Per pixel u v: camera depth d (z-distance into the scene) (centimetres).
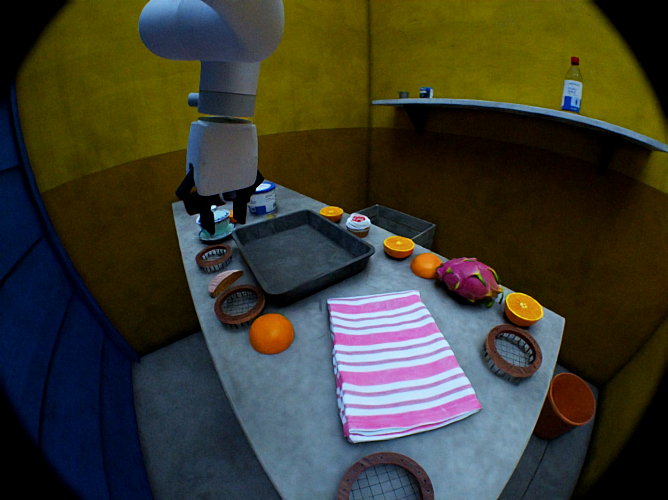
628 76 33.6
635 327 54.3
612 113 46.6
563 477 43.2
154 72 69.7
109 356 85.7
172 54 15.1
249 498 58.2
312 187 148.6
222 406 93.0
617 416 42.6
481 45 78.6
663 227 39.4
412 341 30.6
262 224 59.8
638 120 37.8
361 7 109.8
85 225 74.3
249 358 30.3
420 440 19.8
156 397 91.6
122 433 61.2
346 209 176.6
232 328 35.1
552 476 46.2
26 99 36.8
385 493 15.4
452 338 31.7
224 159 27.7
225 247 52.9
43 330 44.0
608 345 67.3
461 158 113.8
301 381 27.4
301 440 20.8
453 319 34.9
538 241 93.3
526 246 99.4
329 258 51.8
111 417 60.9
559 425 54.3
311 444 20.4
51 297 54.9
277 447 20.0
